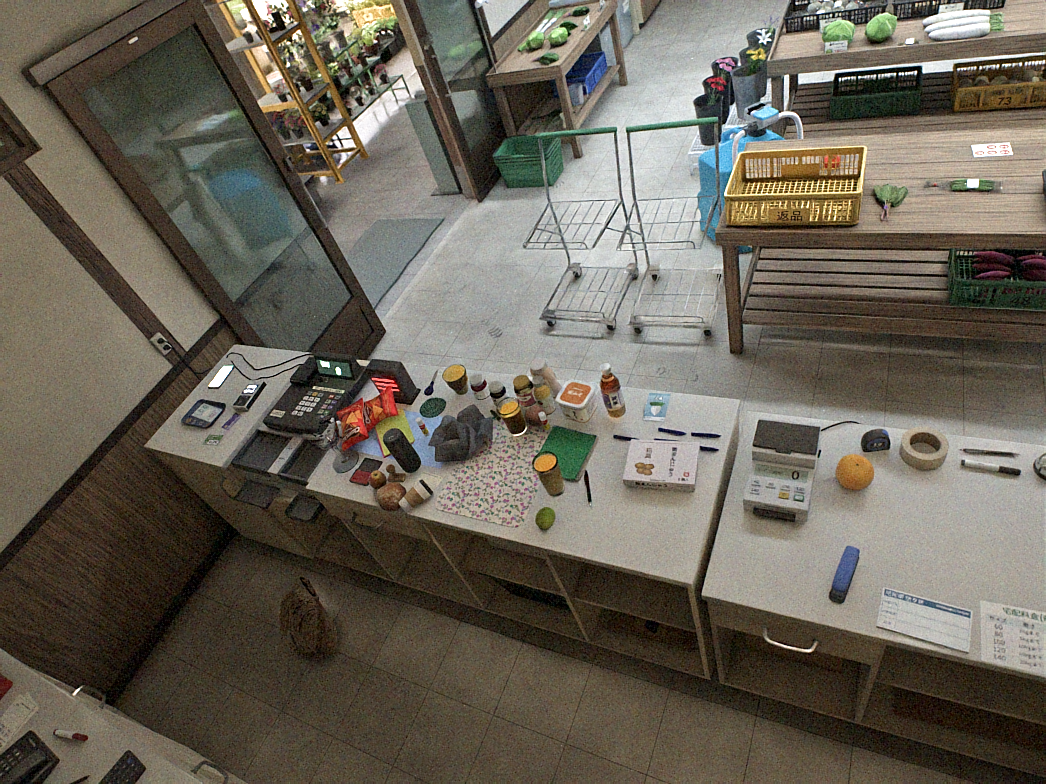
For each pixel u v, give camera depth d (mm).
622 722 2260
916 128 3819
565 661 2469
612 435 2066
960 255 2982
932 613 1475
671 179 4601
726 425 1962
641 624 2353
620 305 3649
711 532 1858
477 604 2635
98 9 2546
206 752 2632
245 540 3399
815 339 3199
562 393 2128
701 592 1828
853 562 1566
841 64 3649
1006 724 1826
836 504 1737
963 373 2813
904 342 3024
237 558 3327
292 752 2530
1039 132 2611
